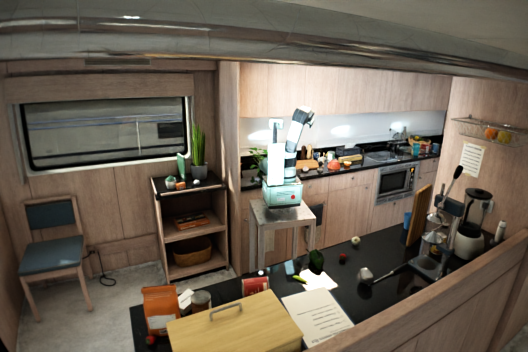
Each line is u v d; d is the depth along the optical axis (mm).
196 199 2872
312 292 1307
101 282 2453
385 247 1686
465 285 1299
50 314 2029
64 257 2017
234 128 2321
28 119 3582
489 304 1597
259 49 110
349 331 962
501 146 1776
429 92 3913
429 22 429
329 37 121
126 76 2239
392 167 3350
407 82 3639
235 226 2582
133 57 94
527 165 1654
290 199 2171
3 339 1454
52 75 1966
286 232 2814
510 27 389
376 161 3314
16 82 1846
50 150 3780
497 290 1601
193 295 1106
